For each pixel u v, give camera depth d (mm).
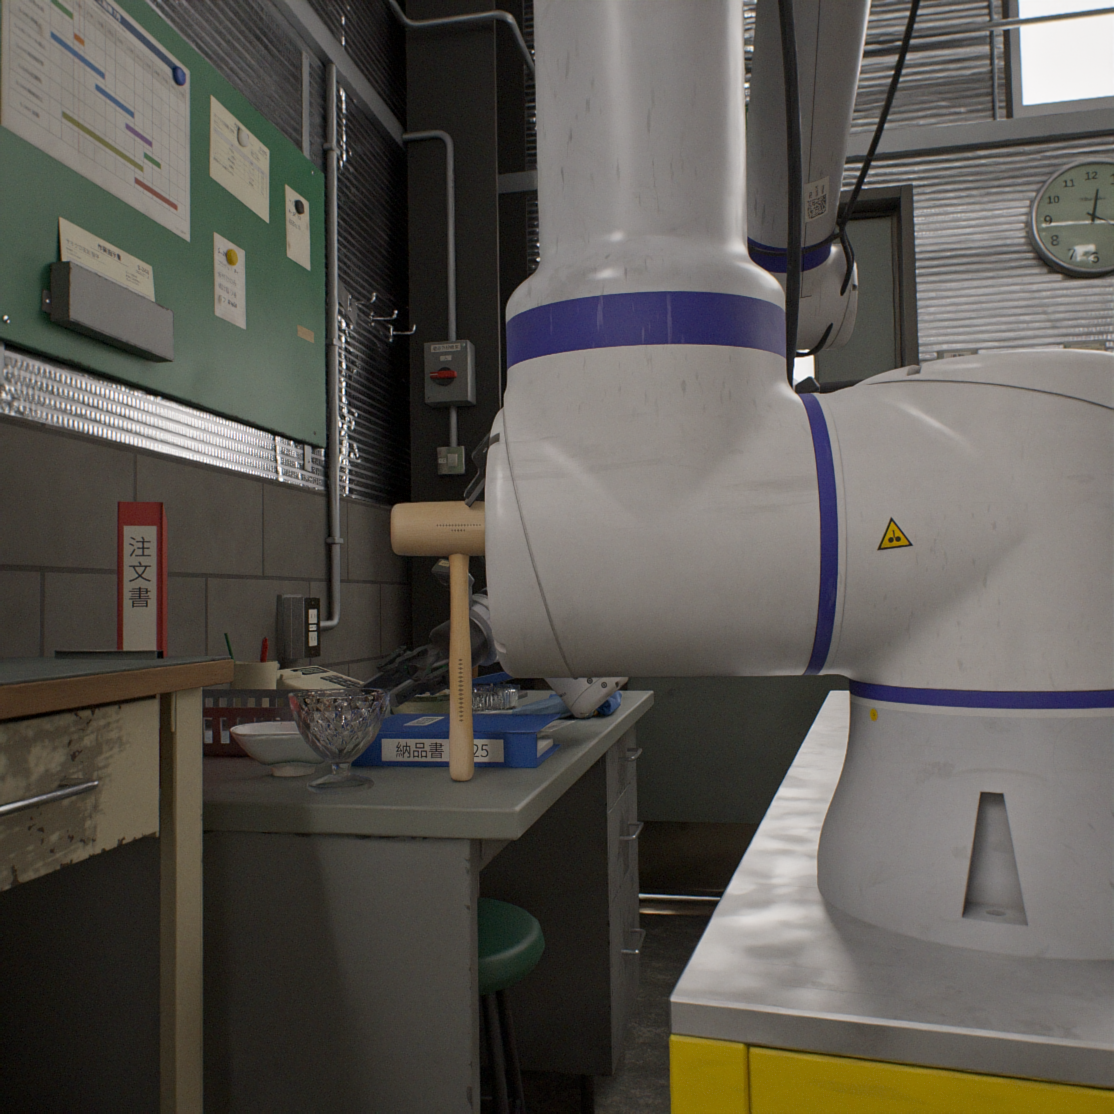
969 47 2836
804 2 721
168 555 1663
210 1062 1019
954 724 481
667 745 3039
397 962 983
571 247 514
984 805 477
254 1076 1009
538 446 502
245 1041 1012
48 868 712
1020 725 467
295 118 2174
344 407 2391
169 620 1661
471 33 2750
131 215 1559
